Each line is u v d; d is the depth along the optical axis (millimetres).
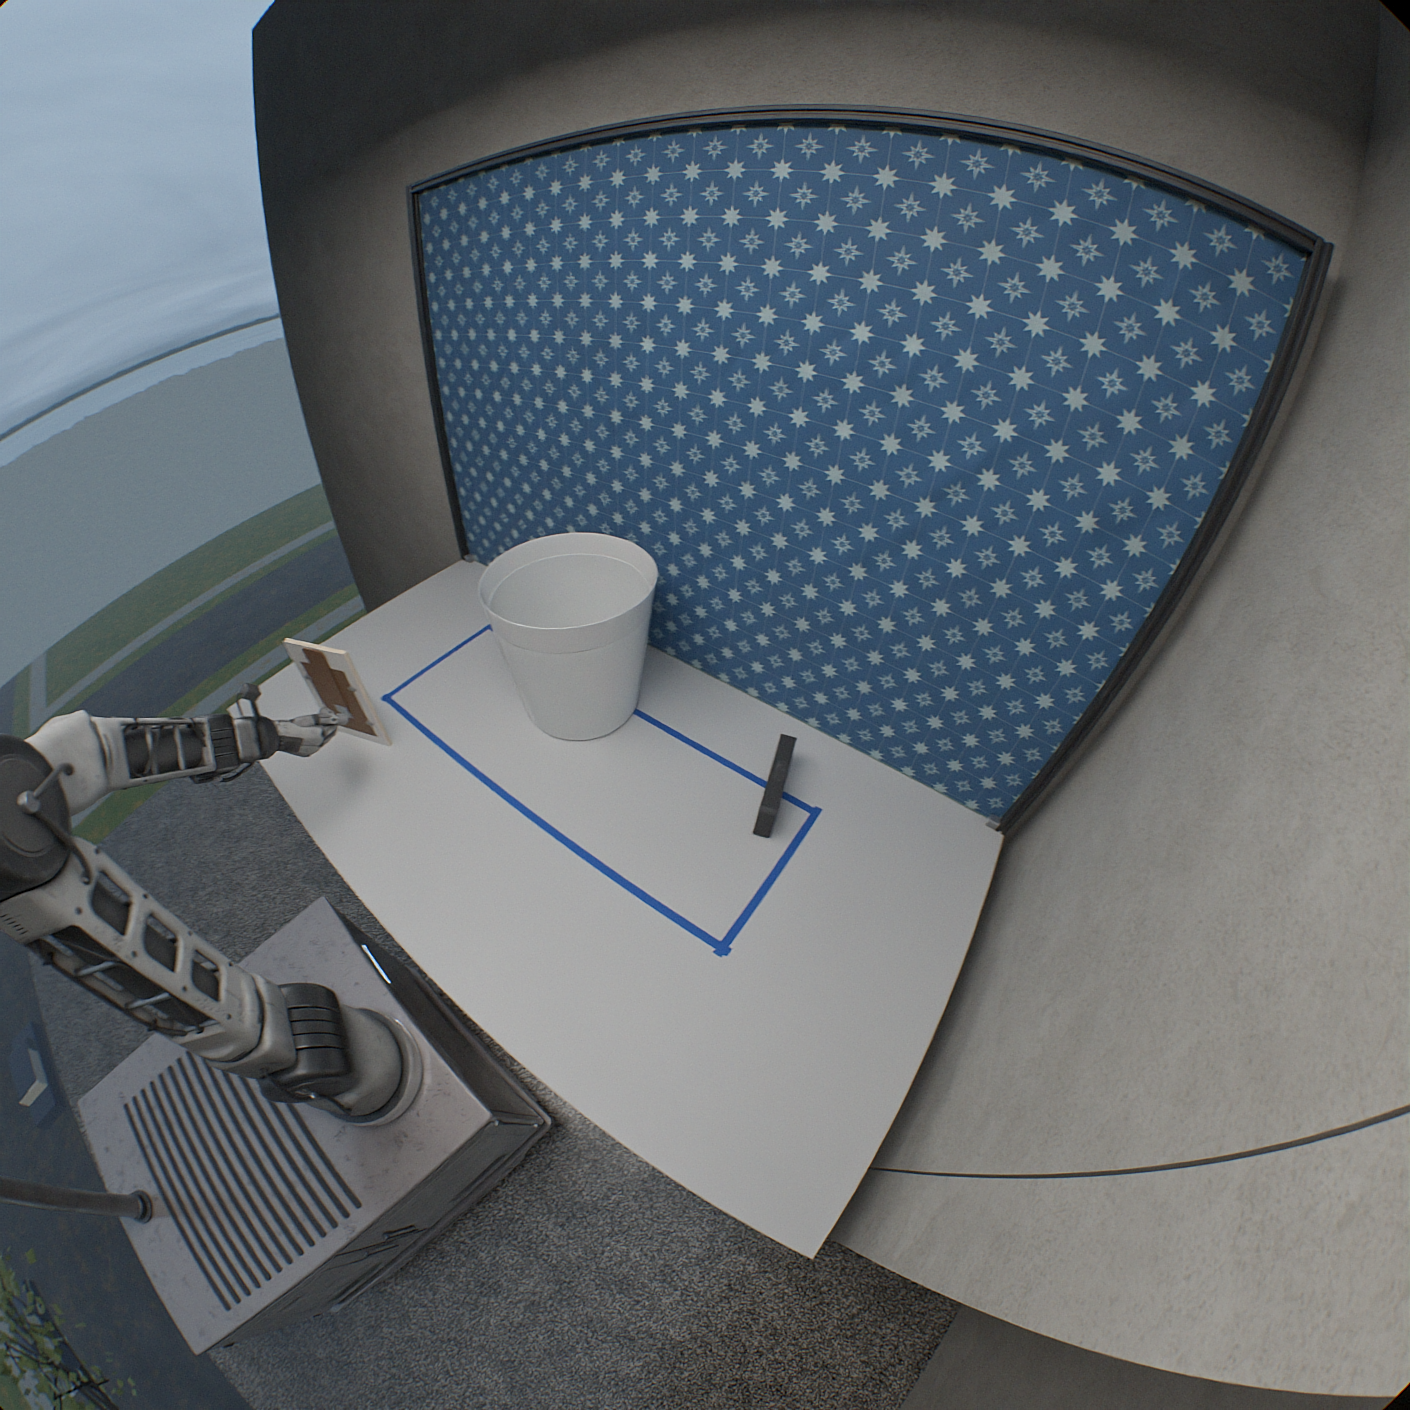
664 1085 553
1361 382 181
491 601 822
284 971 709
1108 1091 268
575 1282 773
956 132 314
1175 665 497
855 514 691
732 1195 460
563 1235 856
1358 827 156
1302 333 225
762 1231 428
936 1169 417
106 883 1243
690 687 1041
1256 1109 136
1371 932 120
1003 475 540
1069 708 650
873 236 446
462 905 700
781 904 737
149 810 1497
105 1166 358
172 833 1452
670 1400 563
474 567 1322
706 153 461
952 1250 286
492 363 886
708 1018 617
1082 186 288
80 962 240
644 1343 673
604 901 726
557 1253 821
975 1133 403
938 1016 616
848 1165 483
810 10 290
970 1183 345
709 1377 612
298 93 610
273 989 437
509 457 1025
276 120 694
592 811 831
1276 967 179
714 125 425
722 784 883
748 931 706
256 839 1503
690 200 517
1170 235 267
